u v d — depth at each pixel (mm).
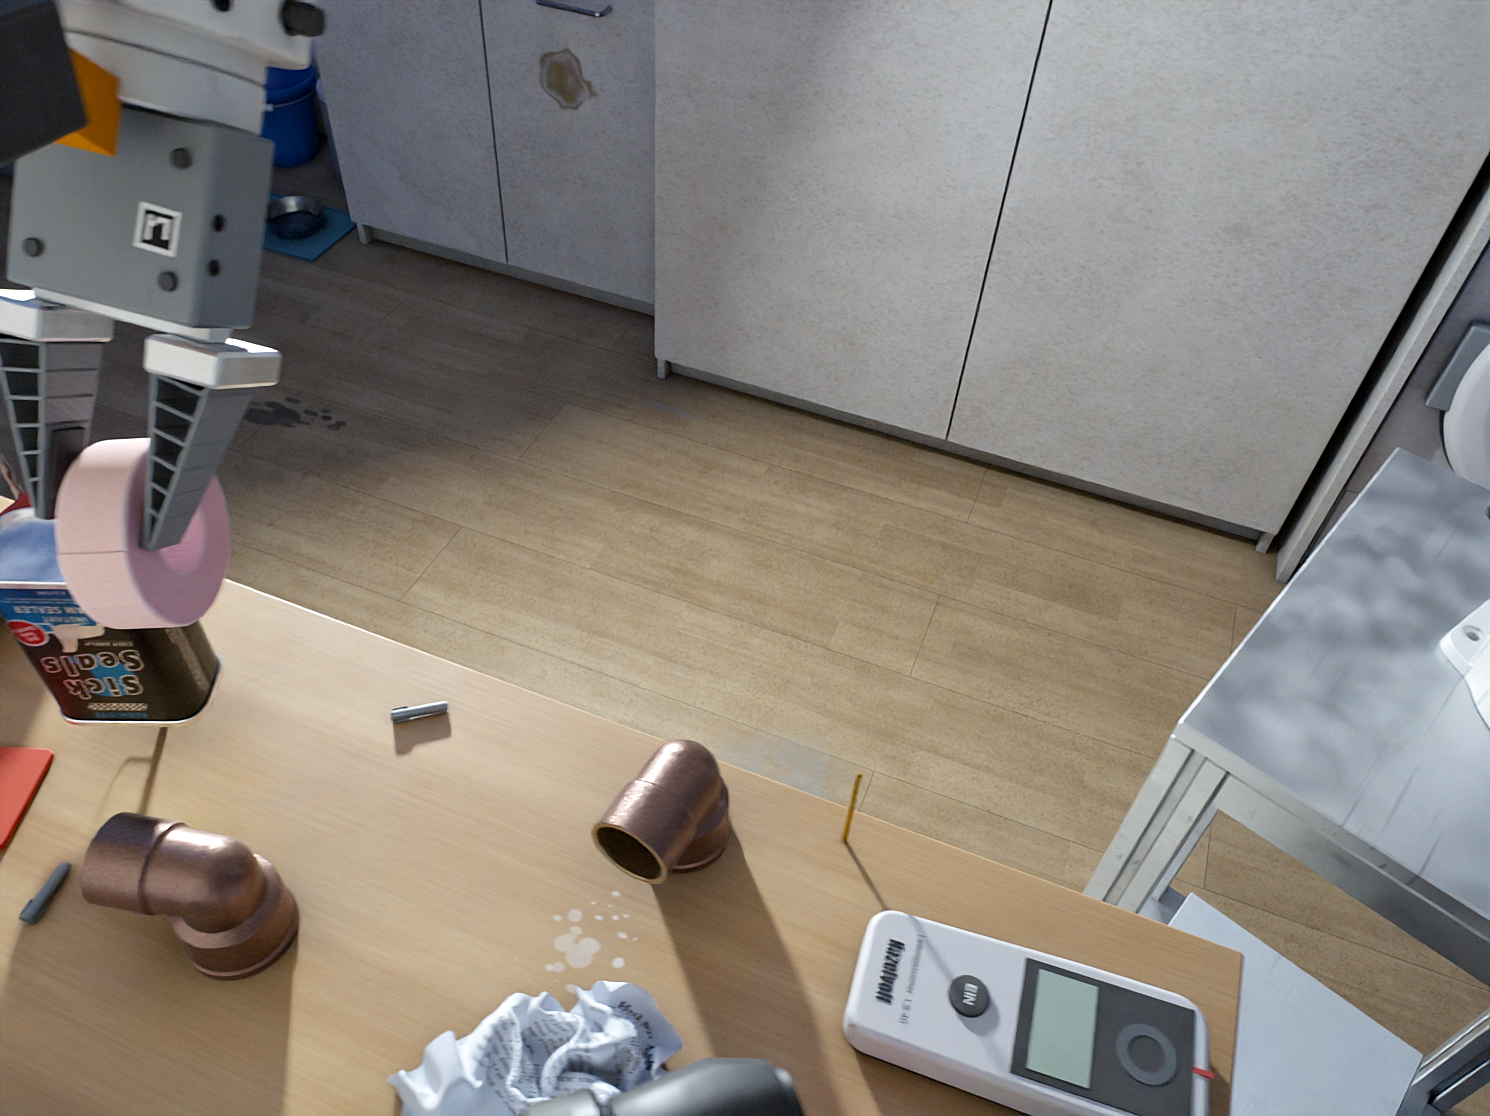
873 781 1646
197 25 328
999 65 1624
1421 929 673
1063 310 1840
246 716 614
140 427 2097
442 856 563
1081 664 1823
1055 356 1901
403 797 585
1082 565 1981
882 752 1682
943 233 1829
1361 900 693
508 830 575
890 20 1639
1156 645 1860
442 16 2096
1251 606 1934
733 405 2240
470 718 621
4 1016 497
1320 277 1653
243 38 342
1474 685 746
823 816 591
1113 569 1978
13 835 558
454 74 2169
